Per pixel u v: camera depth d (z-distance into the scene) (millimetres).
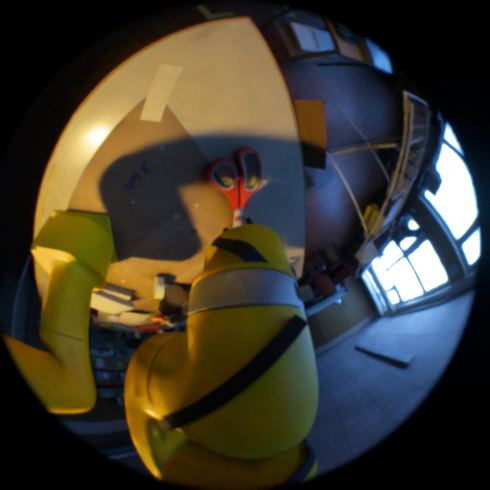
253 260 74
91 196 125
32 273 560
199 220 228
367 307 3455
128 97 62
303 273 2727
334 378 1564
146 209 179
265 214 261
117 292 290
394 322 1685
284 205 255
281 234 328
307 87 447
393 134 619
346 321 3674
